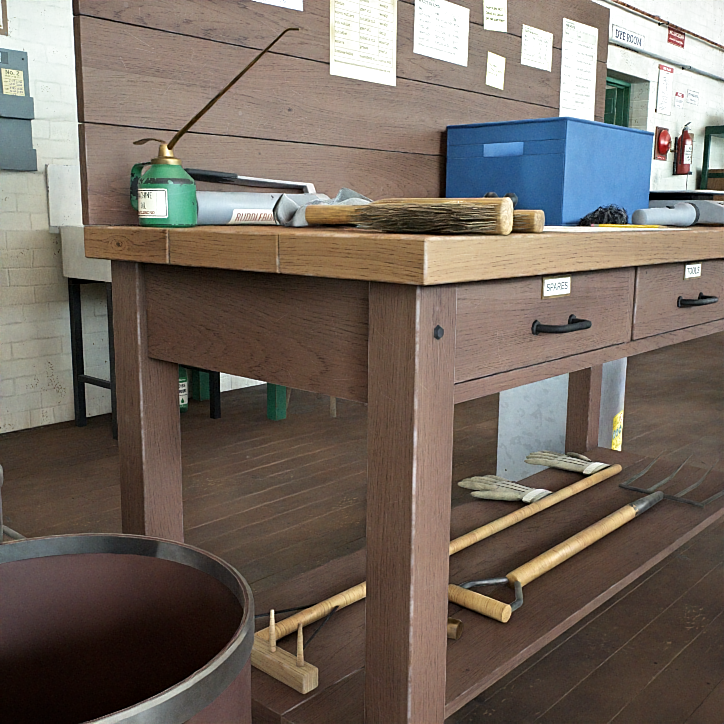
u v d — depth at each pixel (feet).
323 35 5.221
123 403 4.428
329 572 5.387
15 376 11.169
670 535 6.069
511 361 3.551
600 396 8.313
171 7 4.392
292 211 4.213
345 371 3.349
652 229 4.466
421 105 6.014
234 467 9.740
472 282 3.262
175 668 3.014
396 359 3.093
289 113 5.091
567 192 5.588
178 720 2.040
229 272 3.771
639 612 6.275
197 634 2.925
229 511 8.307
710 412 12.708
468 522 6.285
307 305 3.452
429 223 3.103
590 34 7.689
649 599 6.489
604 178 5.956
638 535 6.064
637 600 6.470
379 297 3.113
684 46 25.847
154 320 4.223
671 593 6.596
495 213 3.068
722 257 4.884
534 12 6.956
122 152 4.284
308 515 8.219
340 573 5.374
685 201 6.421
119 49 4.200
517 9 6.766
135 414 4.361
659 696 5.179
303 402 13.118
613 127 5.941
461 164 6.074
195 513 8.245
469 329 3.286
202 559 2.850
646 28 23.764
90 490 8.893
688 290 4.937
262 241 3.330
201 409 12.584
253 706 3.992
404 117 5.891
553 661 5.574
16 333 11.106
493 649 4.454
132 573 3.007
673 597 6.527
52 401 11.611
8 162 10.634
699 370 16.172
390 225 3.265
